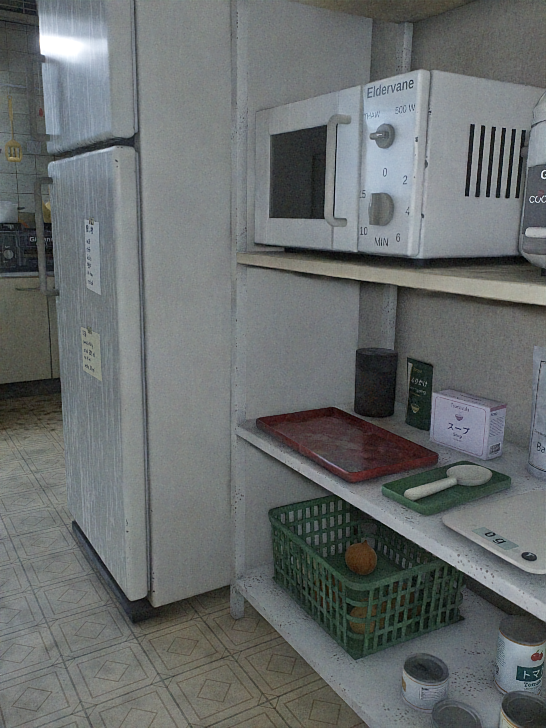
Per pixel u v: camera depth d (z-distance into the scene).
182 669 1.317
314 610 1.305
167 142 1.275
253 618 1.486
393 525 0.968
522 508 0.959
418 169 0.909
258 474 1.538
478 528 0.893
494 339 1.327
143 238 1.291
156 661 1.340
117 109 1.215
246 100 1.252
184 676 1.298
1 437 2.659
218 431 1.459
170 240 1.316
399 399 1.591
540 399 1.116
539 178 0.739
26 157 3.481
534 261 0.805
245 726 1.174
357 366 1.449
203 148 1.315
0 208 3.111
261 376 1.490
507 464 1.180
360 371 1.442
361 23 1.448
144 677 1.294
